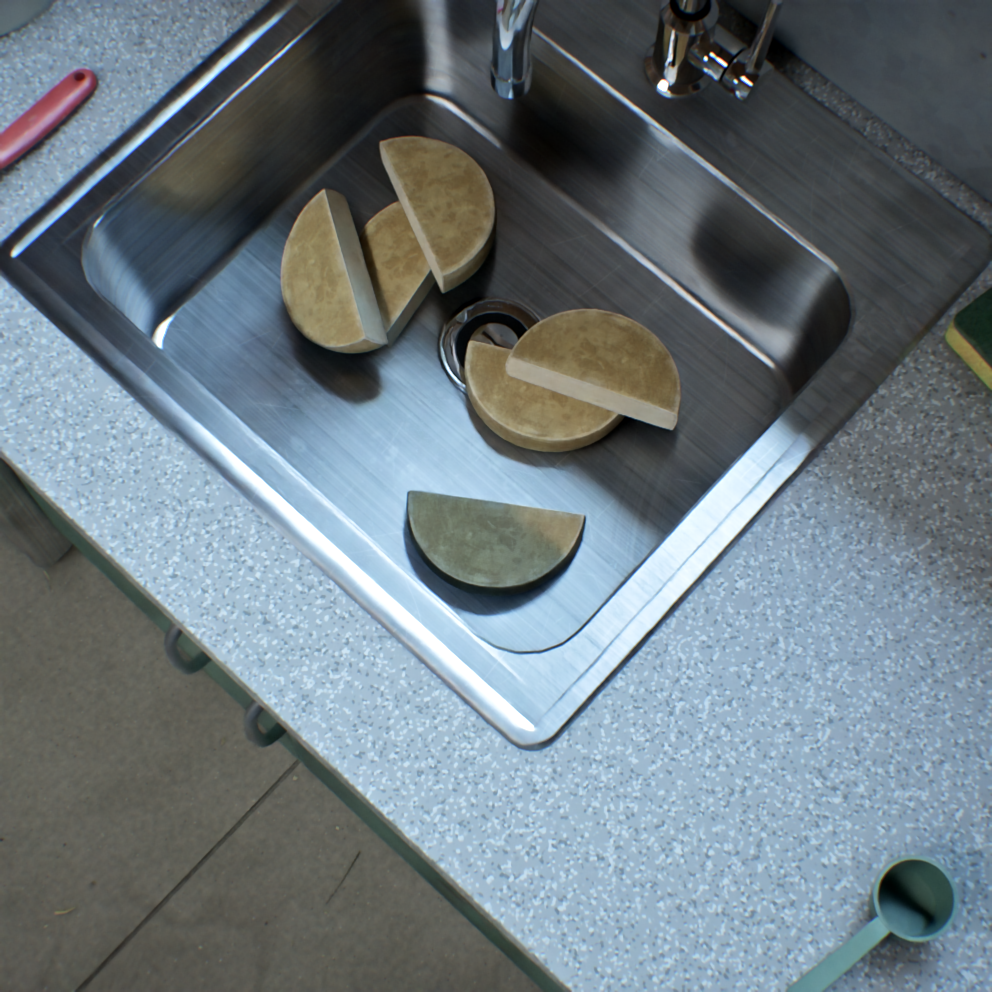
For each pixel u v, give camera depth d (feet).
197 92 4.365
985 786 3.801
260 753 6.836
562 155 4.768
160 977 6.555
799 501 4.018
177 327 4.774
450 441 4.664
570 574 4.543
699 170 4.332
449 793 3.799
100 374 4.123
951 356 4.136
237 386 4.716
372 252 4.747
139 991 6.538
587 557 4.558
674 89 4.339
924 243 4.225
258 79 4.406
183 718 6.882
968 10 3.789
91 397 4.104
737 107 4.349
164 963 6.572
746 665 3.891
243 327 4.773
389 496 4.613
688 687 3.875
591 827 3.774
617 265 4.833
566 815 3.783
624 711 3.858
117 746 6.845
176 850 6.712
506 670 3.880
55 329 4.161
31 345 4.148
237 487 4.018
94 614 7.021
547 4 4.449
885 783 3.804
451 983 6.549
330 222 4.662
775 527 3.997
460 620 3.925
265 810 6.763
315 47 4.513
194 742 6.850
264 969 6.566
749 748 3.830
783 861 3.750
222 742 6.847
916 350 4.141
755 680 3.880
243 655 3.900
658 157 4.425
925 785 3.802
